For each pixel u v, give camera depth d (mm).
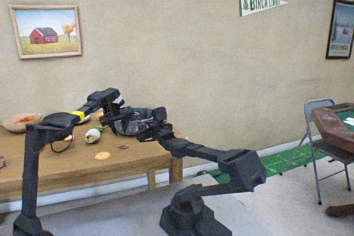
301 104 2408
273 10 1883
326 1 2102
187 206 729
